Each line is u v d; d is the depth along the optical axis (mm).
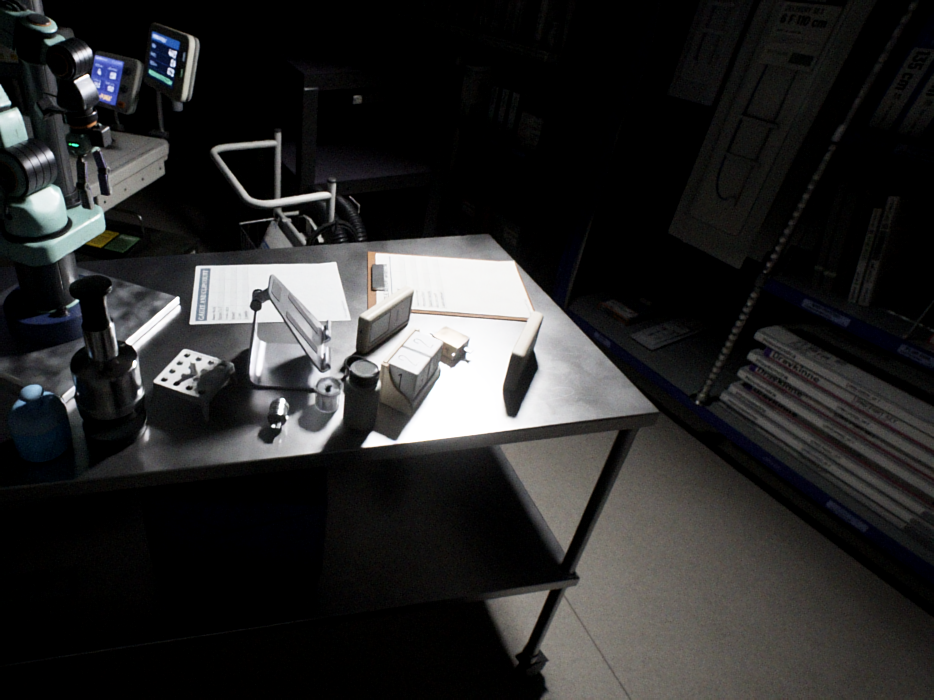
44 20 808
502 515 1304
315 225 1831
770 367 1762
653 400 2226
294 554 1157
